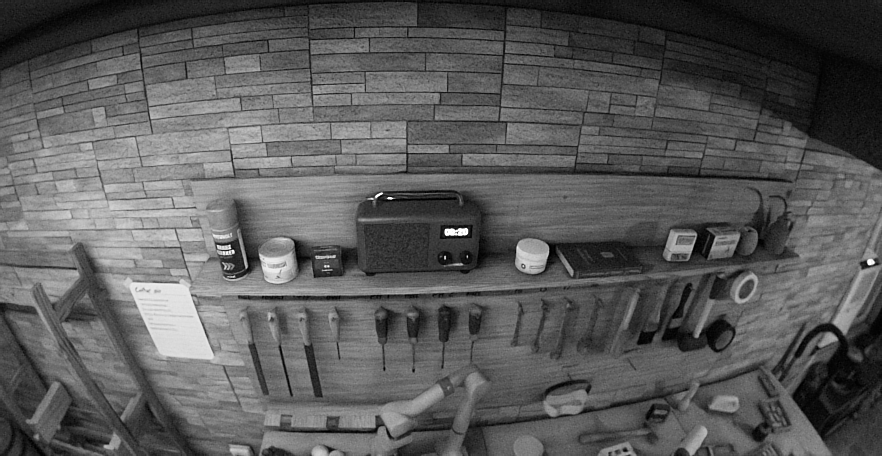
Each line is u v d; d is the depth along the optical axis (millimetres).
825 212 1095
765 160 963
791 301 1297
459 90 816
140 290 969
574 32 774
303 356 1078
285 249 827
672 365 1287
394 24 741
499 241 954
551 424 1346
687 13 759
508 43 775
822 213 1090
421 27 749
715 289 1063
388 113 829
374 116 829
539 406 1353
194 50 715
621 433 1259
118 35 666
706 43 793
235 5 688
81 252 856
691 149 922
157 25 676
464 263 835
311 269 879
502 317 1069
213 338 1076
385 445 898
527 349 1141
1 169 744
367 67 776
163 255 929
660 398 1411
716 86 847
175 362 1113
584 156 911
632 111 863
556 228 952
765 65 822
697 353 1278
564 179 892
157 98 751
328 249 845
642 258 946
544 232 954
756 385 1389
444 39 763
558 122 867
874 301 1662
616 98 849
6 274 905
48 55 646
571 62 802
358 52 760
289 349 1062
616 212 947
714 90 852
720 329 1160
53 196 815
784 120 903
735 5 606
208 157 826
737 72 831
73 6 556
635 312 1122
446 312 982
